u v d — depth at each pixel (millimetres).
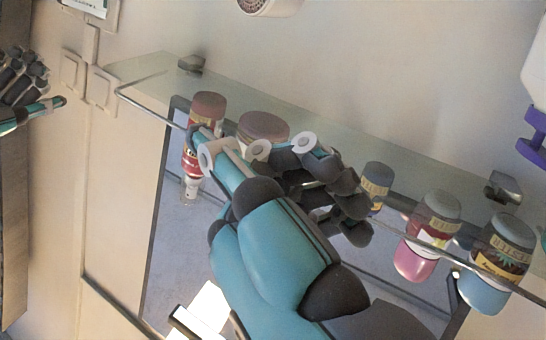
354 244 100
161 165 545
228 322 523
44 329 885
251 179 88
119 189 632
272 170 110
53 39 672
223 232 88
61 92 680
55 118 704
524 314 344
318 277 65
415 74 375
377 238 394
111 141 623
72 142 685
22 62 240
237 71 480
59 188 737
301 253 68
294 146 109
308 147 106
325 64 422
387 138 397
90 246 713
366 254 402
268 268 68
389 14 382
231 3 472
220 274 80
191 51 512
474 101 349
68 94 669
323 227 113
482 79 343
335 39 413
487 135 345
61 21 652
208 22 492
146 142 579
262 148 113
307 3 424
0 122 203
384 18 385
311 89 434
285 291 64
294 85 444
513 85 330
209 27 493
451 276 357
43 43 691
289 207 80
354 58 405
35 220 819
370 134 405
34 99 240
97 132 640
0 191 662
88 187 681
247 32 466
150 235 583
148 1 540
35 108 230
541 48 252
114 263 679
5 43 589
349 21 403
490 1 332
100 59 609
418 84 375
